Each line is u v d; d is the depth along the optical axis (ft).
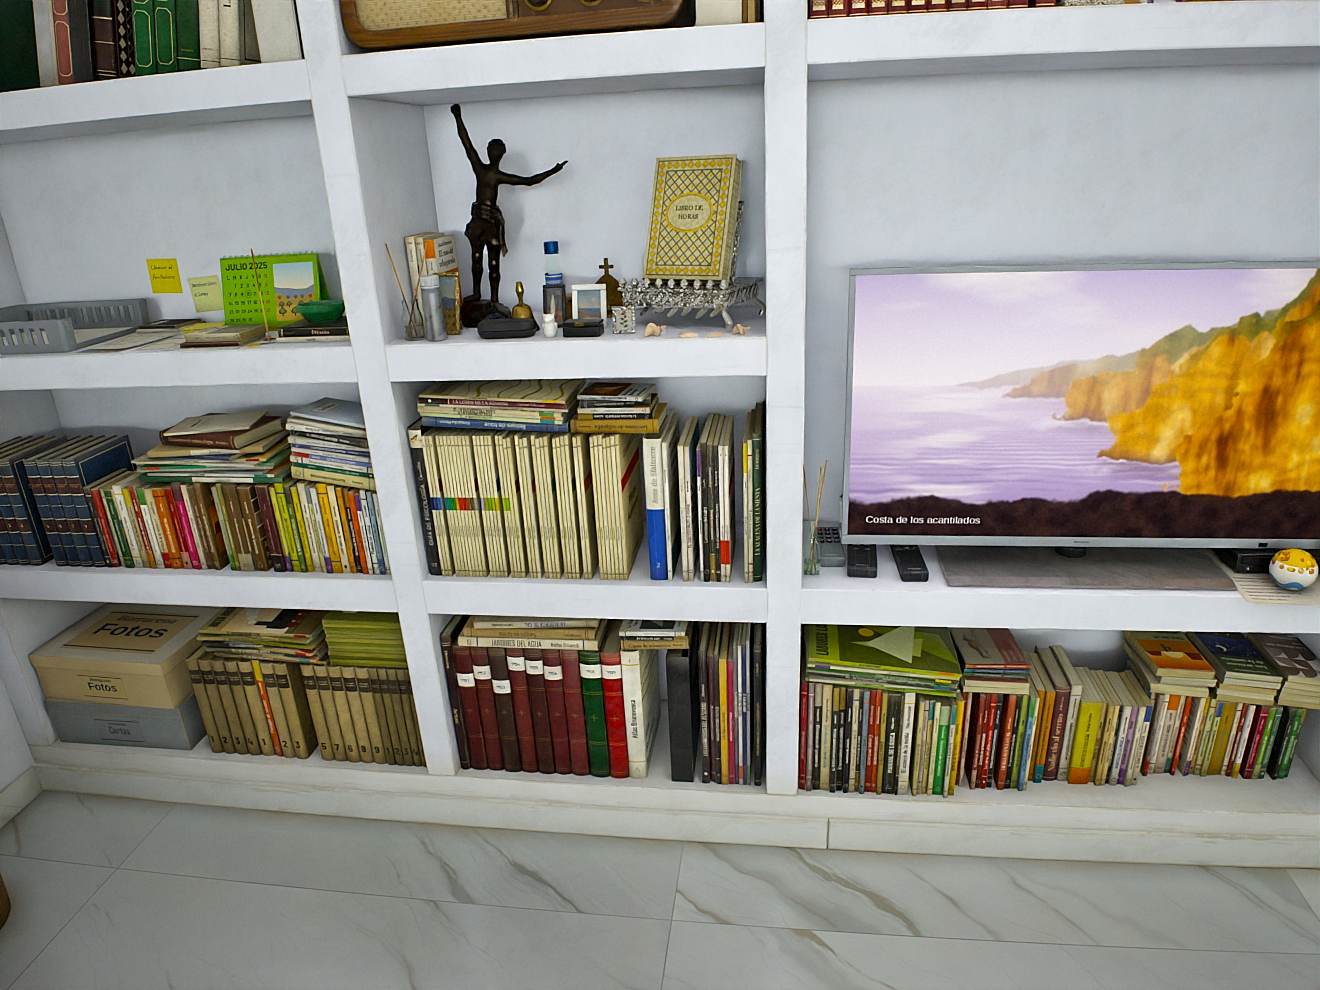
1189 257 5.155
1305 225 4.995
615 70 4.263
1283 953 4.819
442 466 5.284
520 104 5.365
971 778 5.671
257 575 5.712
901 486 5.202
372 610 5.660
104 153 5.837
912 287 4.771
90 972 5.096
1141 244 5.168
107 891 5.710
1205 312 4.600
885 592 5.109
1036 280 4.666
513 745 6.017
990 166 5.130
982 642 5.662
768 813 5.829
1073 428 4.932
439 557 5.538
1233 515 4.985
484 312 5.346
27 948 5.269
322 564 5.680
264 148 5.679
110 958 5.192
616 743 5.879
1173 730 5.597
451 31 4.337
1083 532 5.151
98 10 4.567
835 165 5.249
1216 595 4.843
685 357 4.754
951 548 5.500
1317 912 5.062
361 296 4.876
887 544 5.702
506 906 5.500
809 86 5.106
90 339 5.657
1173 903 5.217
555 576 5.460
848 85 5.075
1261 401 4.728
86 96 4.661
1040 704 5.518
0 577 6.015
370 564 5.614
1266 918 5.056
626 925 5.320
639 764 5.939
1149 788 5.599
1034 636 6.222
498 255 5.273
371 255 4.788
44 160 5.912
